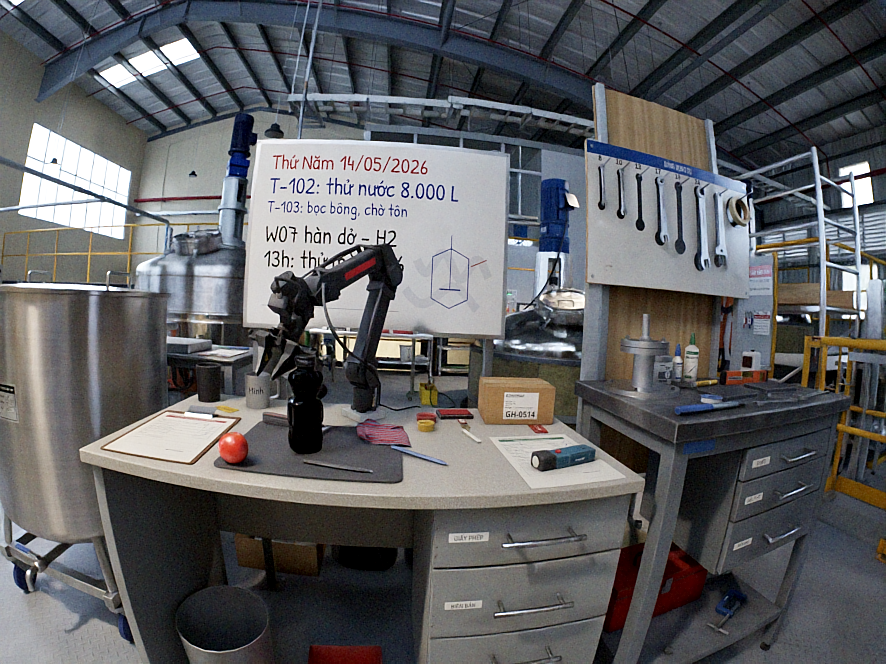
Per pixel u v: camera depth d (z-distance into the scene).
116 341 0.882
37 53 5.473
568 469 0.747
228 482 0.587
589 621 0.699
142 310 0.983
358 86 10.591
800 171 6.715
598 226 1.130
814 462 0.761
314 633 1.072
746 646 0.841
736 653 0.828
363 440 0.867
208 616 0.844
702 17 4.783
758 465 0.724
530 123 5.374
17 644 0.502
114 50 6.251
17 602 0.646
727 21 4.382
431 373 6.301
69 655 0.597
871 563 0.928
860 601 0.765
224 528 1.124
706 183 1.182
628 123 1.239
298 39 8.431
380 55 8.812
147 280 3.356
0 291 0.622
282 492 0.599
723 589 0.975
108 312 0.854
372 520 1.182
